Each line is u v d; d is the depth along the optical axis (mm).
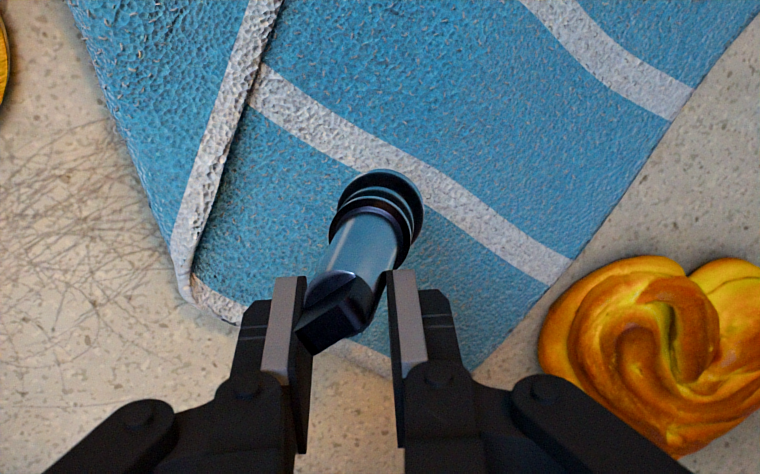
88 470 120
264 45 261
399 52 287
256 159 288
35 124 258
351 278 157
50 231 277
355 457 386
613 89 329
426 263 339
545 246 357
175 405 333
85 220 280
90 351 306
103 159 272
